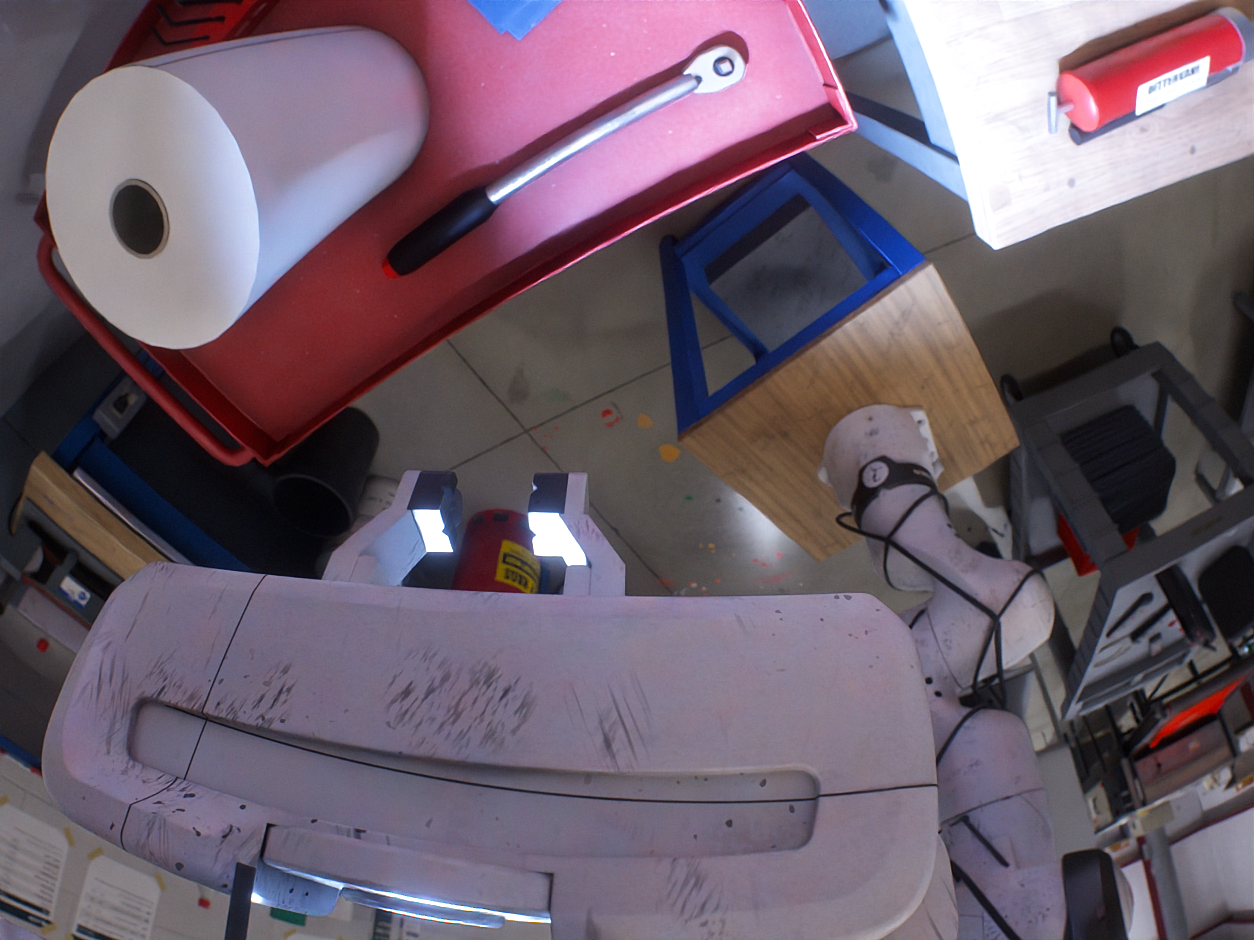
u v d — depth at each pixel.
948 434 0.766
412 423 1.763
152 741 0.085
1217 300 1.239
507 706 0.098
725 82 0.392
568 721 0.096
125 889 0.812
